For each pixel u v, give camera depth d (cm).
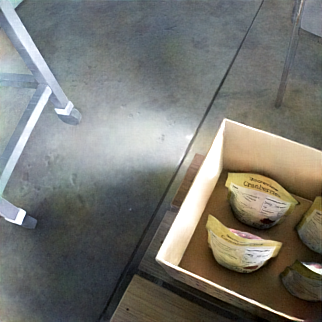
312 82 95.2
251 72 100.0
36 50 73.6
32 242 83.2
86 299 74.5
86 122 99.4
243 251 51.8
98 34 118.7
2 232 85.7
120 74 107.0
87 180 89.8
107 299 74.0
